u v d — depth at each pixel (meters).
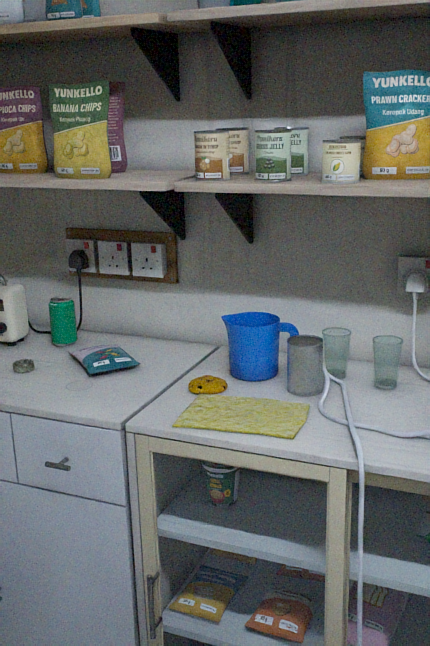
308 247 1.714
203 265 1.835
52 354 1.842
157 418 1.455
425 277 1.577
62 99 1.631
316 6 1.319
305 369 1.523
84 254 1.900
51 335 1.904
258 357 1.608
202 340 1.896
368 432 1.369
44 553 1.626
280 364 1.729
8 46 1.881
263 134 1.453
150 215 1.855
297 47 1.598
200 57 1.689
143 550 1.512
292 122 1.647
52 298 1.900
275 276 1.767
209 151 1.504
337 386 1.589
